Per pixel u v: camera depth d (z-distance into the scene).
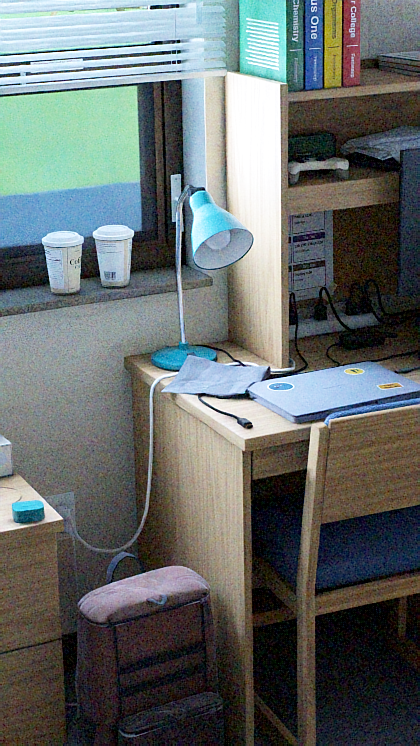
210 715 3.127
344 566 3.116
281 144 3.183
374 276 3.676
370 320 3.618
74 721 3.411
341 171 3.290
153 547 3.502
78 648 3.102
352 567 3.120
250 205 3.349
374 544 3.193
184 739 3.107
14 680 3.113
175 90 3.459
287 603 3.133
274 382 3.199
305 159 3.326
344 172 3.291
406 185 3.270
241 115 3.321
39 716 3.164
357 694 3.497
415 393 3.131
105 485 3.529
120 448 3.520
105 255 3.370
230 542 3.105
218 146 3.417
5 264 3.401
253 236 3.359
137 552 3.619
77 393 3.432
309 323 3.557
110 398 3.472
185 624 3.114
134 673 3.072
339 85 3.232
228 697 3.241
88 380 3.435
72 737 3.348
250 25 3.278
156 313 3.465
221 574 3.172
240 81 3.300
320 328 3.561
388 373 3.240
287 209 3.232
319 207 3.270
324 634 3.774
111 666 3.045
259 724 3.375
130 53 3.386
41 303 3.300
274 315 3.327
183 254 3.583
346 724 3.376
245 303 3.448
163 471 3.374
